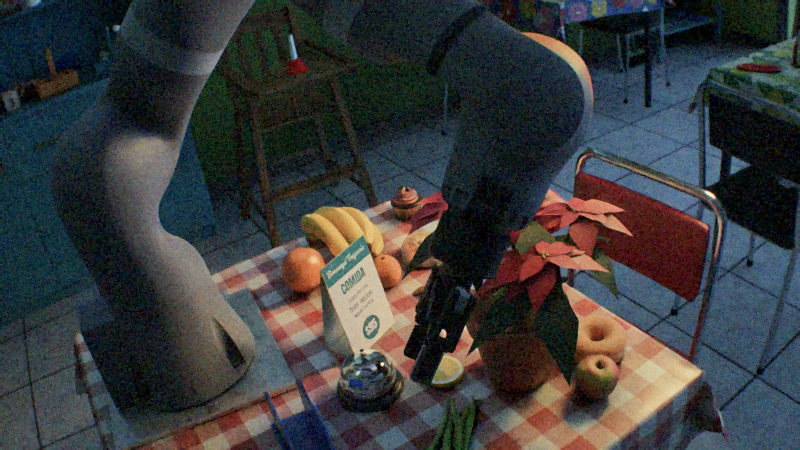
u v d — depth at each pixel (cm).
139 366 94.9
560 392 90.4
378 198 311.1
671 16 465.7
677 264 122.2
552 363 91.2
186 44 71.8
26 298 257.0
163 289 89.1
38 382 221.6
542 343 84.3
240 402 95.3
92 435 195.5
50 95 237.7
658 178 123.0
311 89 288.3
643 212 126.8
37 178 242.6
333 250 120.5
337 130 362.0
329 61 250.2
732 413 169.7
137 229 82.2
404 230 134.4
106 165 77.3
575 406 87.6
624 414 84.6
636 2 323.3
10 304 253.4
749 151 164.3
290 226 299.4
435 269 73.7
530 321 87.8
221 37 74.9
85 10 262.8
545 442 82.9
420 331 72.4
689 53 450.1
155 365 92.9
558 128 57.8
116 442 89.8
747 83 188.2
